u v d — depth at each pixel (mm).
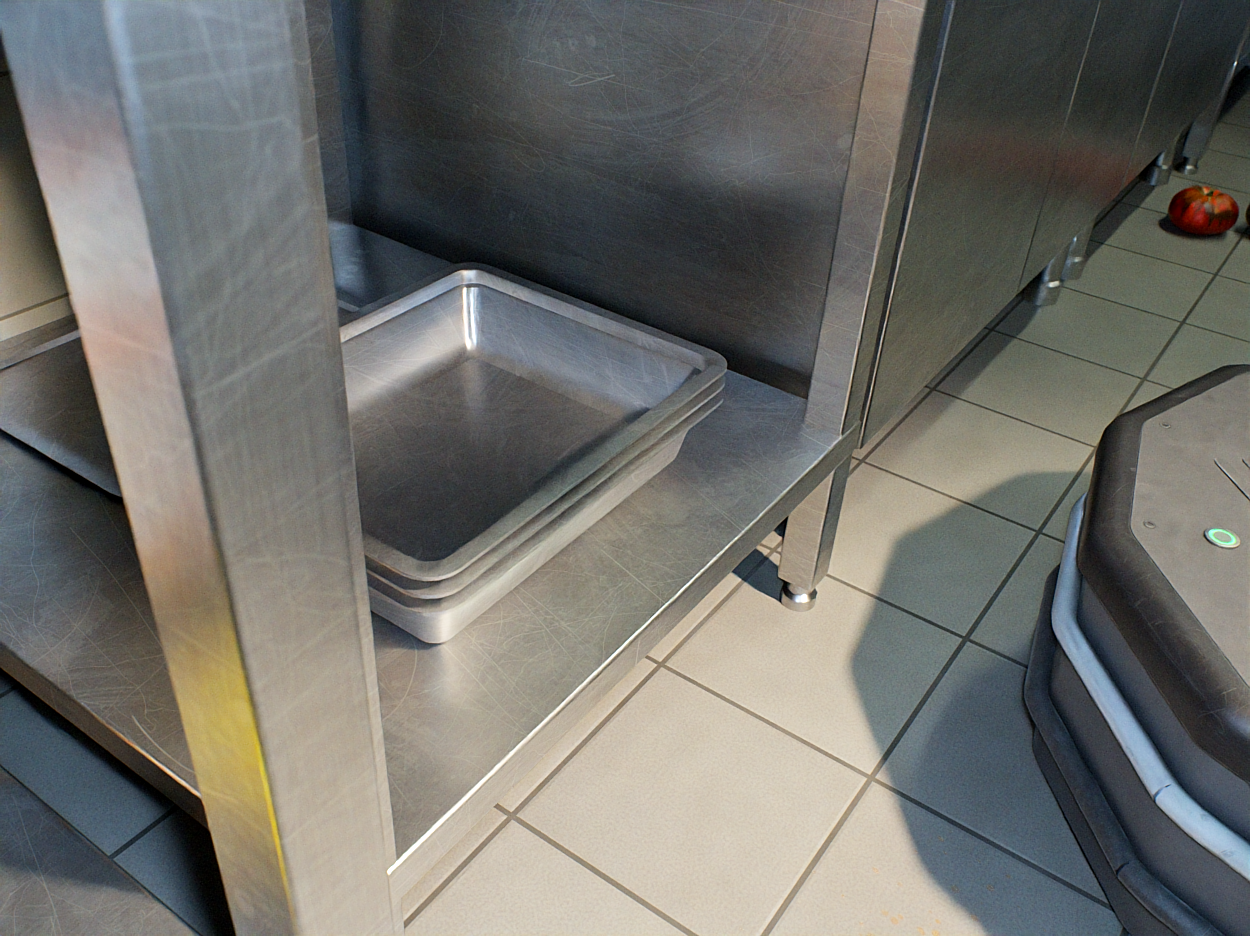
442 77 1071
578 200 1042
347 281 1099
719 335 1018
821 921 785
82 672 669
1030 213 1167
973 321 1143
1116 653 746
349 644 325
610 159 999
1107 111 1281
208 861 798
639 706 937
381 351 872
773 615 1037
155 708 650
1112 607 726
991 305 1180
